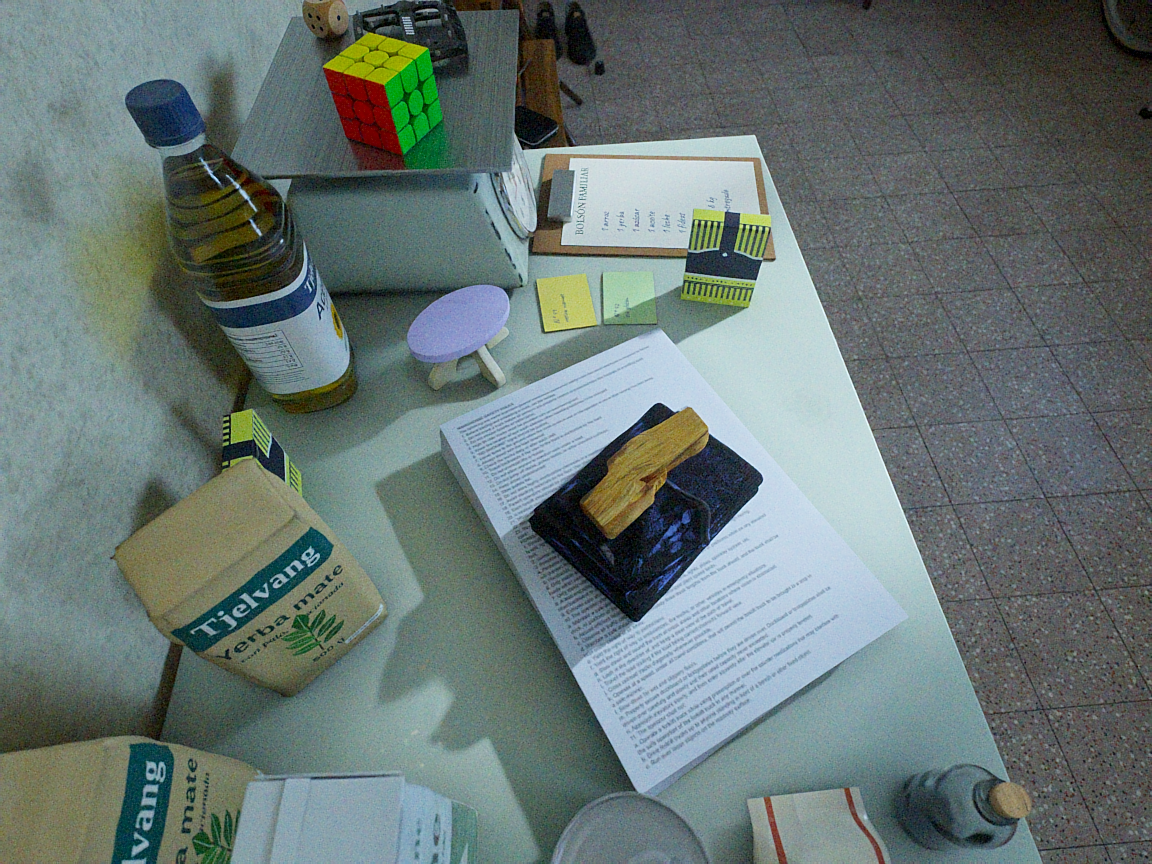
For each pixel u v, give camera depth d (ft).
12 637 1.103
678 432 1.453
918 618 1.513
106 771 0.897
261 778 0.797
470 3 7.406
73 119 1.344
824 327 2.012
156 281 1.585
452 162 1.628
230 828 1.139
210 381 1.798
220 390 1.848
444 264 1.996
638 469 1.424
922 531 4.387
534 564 1.495
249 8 2.241
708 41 8.008
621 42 8.035
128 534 1.414
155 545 1.035
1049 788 3.547
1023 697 3.802
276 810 0.775
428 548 1.632
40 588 1.169
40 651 1.159
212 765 1.115
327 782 0.790
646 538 1.388
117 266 1.445
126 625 1.386
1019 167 6.526
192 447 1.685
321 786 0.788
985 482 4.582
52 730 1.172
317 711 1.425
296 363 1.679
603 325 2.033
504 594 1.563
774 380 1.902
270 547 1.086
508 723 1.405
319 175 1.618
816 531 1.527
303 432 1.832
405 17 1.929
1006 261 5.793
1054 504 4.478
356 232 1.886
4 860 0.805
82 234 1.344
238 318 1.519
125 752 0.933
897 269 5.765
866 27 8.118
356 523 1.673
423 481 1.738
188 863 1.007
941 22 8.149
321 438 1.820
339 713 1.422
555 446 1.670
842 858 1.177
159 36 1.681
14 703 1.098
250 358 1.642
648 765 1.264
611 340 1.999
